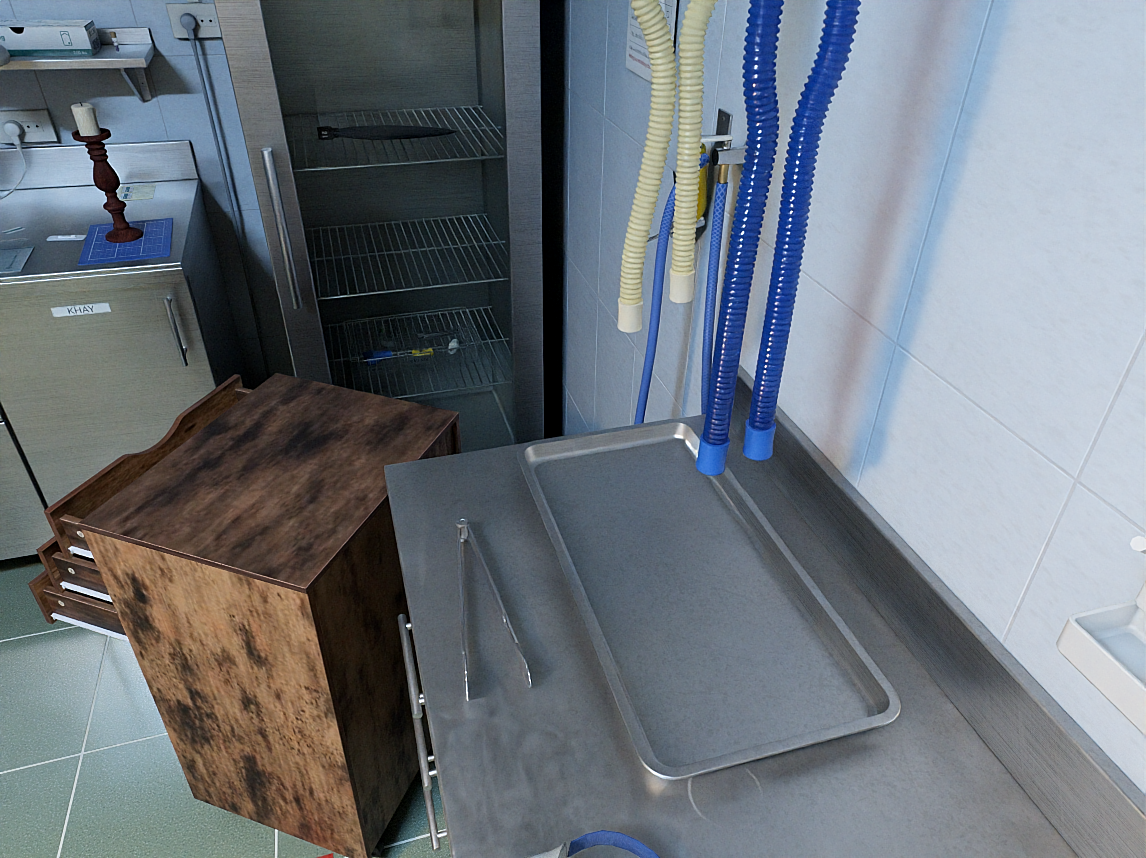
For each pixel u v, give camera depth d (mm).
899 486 931
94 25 1972
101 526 1258
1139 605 649
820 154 981
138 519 1272
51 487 2030
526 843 745
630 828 758
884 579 955
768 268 1137
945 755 825
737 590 999
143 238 1897
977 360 787
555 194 2137
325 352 1961
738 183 1184
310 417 1507
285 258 1752
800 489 1108
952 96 770
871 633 952
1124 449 654
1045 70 672
